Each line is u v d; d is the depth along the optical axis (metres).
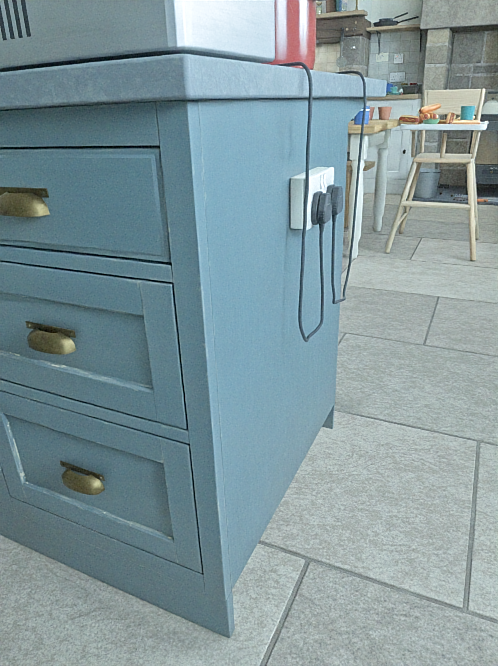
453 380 1.665
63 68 0.518
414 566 1.006
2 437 0.928
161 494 0.800
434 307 2.253
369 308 2.258
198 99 0.524
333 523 1.120
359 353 1.865
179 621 0.916
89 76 0.508
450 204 2.830
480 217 3.873
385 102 4.602
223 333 0.665
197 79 0.480
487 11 4.098
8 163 0.645
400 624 0.894
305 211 0.789
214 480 0.719
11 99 0.563
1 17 0.588
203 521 0.769
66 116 0.576
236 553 0.842
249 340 0.750
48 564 1.041
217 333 0.649
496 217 3.859
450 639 0.864
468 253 2.995
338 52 5.112
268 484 0.943
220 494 0.740
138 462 0.792
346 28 4.611
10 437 0.922
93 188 0.601
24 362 0.803
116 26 0.531
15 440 0.927
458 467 1.272
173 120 0.520
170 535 0.835
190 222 0.562
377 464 1.296
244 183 0.653
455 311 2.195
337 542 1.071
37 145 0.612
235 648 0.866
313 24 0.942
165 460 0.748
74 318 0.721
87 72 0.507
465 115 2.559
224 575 0.806
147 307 0.641
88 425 0.796
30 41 0.585
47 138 0.601
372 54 4.986
